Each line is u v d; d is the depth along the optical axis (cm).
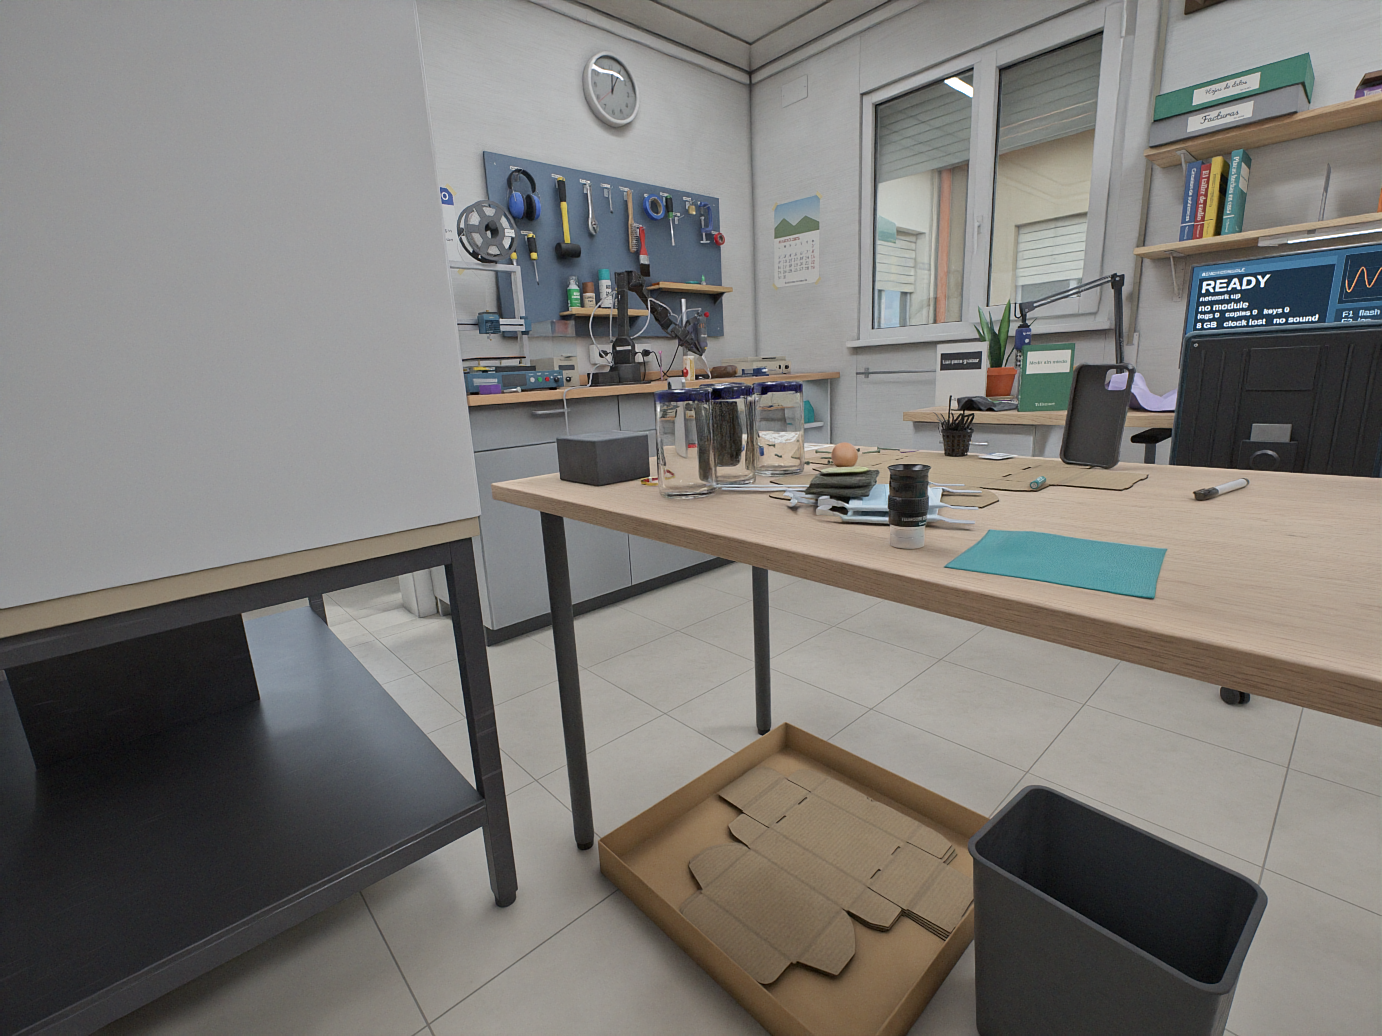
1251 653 36.5
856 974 96.5
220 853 97.0
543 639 227.0
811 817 128.8
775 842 122.5
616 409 238.7
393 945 106.0
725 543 67.7
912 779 141.3
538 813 136.4
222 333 73.3
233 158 71.9
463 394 93.2
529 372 218.7
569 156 271.6
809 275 331.6
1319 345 143.3
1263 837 119.8
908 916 105.9
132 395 68.9
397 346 86.2
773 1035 88.3
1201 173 195.4
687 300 323.4
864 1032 88.1
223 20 69.7
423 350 88.5
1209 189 193.5
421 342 88.2
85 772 120.0
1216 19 201.8
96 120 64.2
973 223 263.3
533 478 112.1
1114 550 55.4
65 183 63.4
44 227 62.8
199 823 104.1
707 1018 91.5
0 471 63.1
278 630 186.3
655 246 305.2
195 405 72.6
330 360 81.1
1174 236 219.5
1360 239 188.1
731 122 331.3
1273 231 184.4
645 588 269.6
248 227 73.6
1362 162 185.0
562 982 98.1
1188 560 52.2
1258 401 152.7
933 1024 89.1
